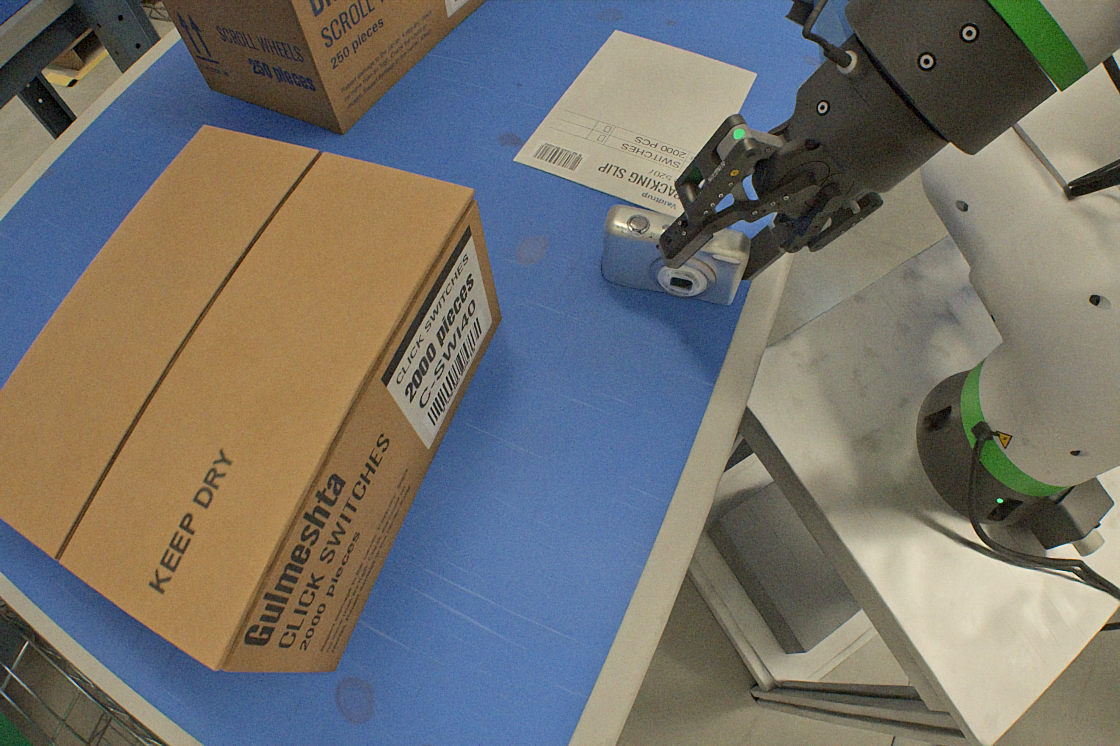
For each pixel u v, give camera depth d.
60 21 0.700
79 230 0.476
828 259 1.510
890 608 0.472
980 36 0.207
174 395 0.257
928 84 0.229
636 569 0.348
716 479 0.375
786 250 0.392
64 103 1.235
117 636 0.326
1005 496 0.461
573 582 0.346
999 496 0.465
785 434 0.543
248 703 0.313
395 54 0.518
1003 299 0.398
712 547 1.058
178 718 0.307
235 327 0.272
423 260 0.286
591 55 0.551
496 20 0.582
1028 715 1.019
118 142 0.526
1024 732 1.005
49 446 0.246
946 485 0.501
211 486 0.238
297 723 0.309
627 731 1.053
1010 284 0.387
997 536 0.494
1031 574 0.477
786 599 0.919
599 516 0.362
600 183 0.474
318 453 0.245
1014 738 1.002
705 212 0.320
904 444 0.536
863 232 1.551
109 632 0.327
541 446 0.382
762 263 0.396
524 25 0.576
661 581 0.347
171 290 0.283
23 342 0.424
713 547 1.058
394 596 0.342
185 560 0.224
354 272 0.284
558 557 0.352
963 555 0.488
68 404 0.256
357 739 0.306
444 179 0.481
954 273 0.621
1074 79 0.213
